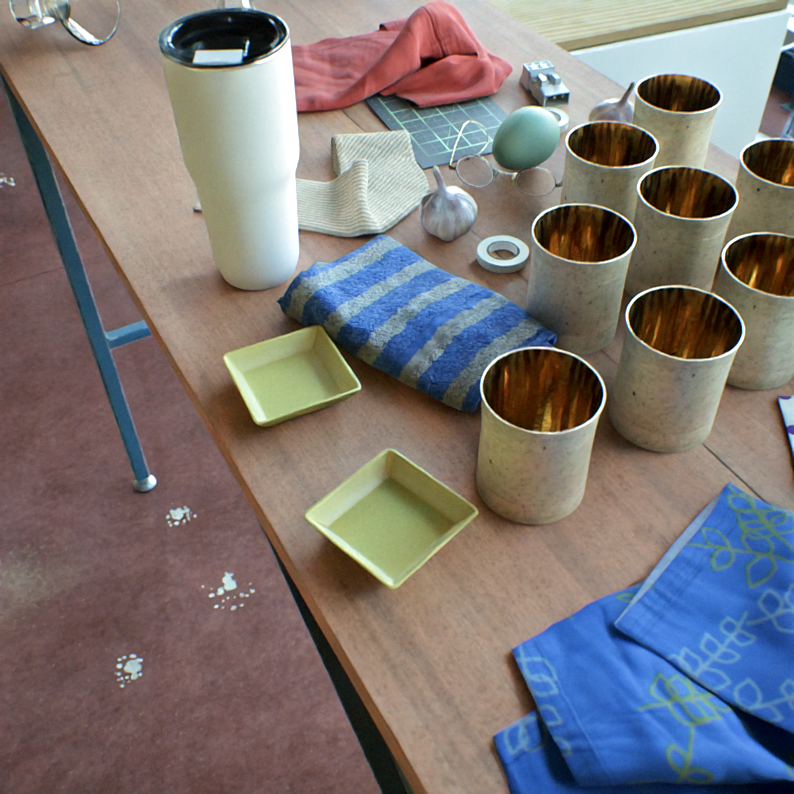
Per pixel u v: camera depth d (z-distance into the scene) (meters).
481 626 0.583
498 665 0.564
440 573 0.611
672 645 0.562
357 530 0.629
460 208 0.844
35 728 1.659
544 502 0.620
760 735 0.525
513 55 1.146
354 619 0.588
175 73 0.676
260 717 1.667
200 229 0.893
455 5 1.255
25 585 1.873
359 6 1.258
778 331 0.683
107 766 1.608
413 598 0.598
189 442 2.142
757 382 0.720
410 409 0.718
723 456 0.679
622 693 0.536
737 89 2.040
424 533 0.627
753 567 0.600
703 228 0.735
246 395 0.708
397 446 0.691
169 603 1.838
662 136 0.870
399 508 0.642
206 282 0.834
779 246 0.718
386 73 1.045
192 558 1.913
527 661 0.561
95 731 1.653
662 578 0.599
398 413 0.715
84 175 0.965
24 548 1.937
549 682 0.549
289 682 1.714
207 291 0.825
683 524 0.636
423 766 0.520
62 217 1.542
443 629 0.582
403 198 0.915
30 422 2.195
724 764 0.498
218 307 0.809
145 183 0.952
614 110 0.963
